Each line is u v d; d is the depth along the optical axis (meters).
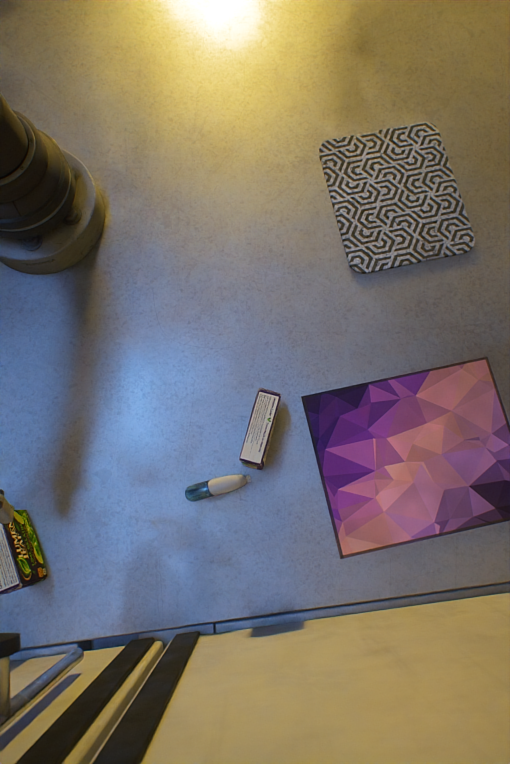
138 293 0.713
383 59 0.794
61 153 0.639
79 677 0.505
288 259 0.723
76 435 0.671
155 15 0.814
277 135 0.766
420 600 0.627
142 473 0.660
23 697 0.394
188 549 0.639
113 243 0.729
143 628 0.620
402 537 0.639
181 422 0.674
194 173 0.753
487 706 0.326
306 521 0.646
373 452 0.662
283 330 0.700
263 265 0.721
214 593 0.628
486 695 0.342
